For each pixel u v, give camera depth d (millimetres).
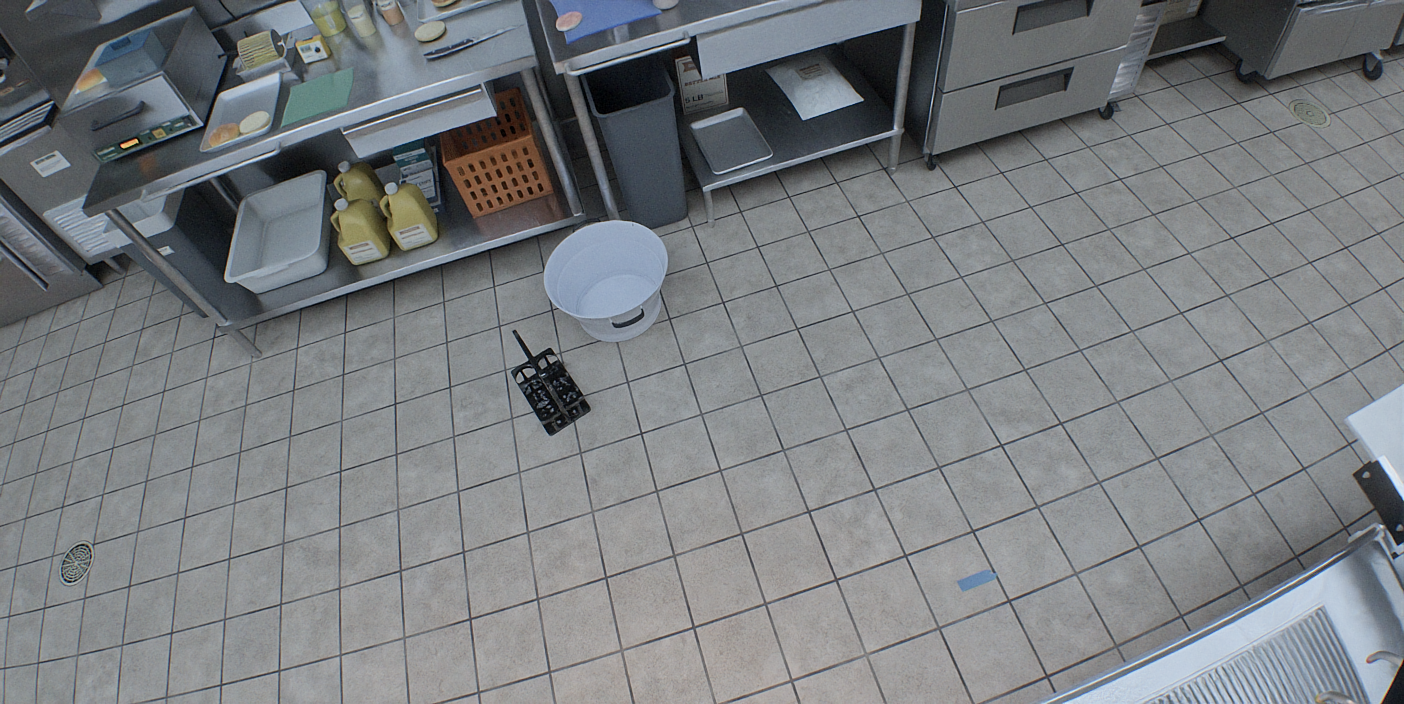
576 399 2208
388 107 1973
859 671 1712
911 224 2581
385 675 1860
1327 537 1683
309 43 2121
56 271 2855
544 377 2052
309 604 2013
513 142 2393
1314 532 1700
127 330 2866
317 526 2170
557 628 1884
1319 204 2362
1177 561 1735
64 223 2739
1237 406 1962
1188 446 1918
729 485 2066
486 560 2030
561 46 2002
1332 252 2228
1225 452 1887
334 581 2049
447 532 2101
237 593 2060
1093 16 2227
